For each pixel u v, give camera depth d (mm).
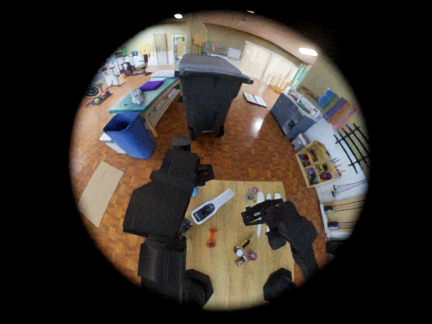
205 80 736
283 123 2189
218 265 286
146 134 1059
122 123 899
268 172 1510
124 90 2178
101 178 864
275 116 2514
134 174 1050
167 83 1361
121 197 859
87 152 946
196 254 298
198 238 336
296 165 1769
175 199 84
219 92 903
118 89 2199
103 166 949
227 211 421
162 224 68
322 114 1421
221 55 4698
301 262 99
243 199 466
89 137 1083
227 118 2055
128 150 971
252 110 2565
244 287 236
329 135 1312
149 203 74
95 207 664
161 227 66
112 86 2333
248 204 456
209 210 361
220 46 4038
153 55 4068
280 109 2277
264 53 4245
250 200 469
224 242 345
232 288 231
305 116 1535
